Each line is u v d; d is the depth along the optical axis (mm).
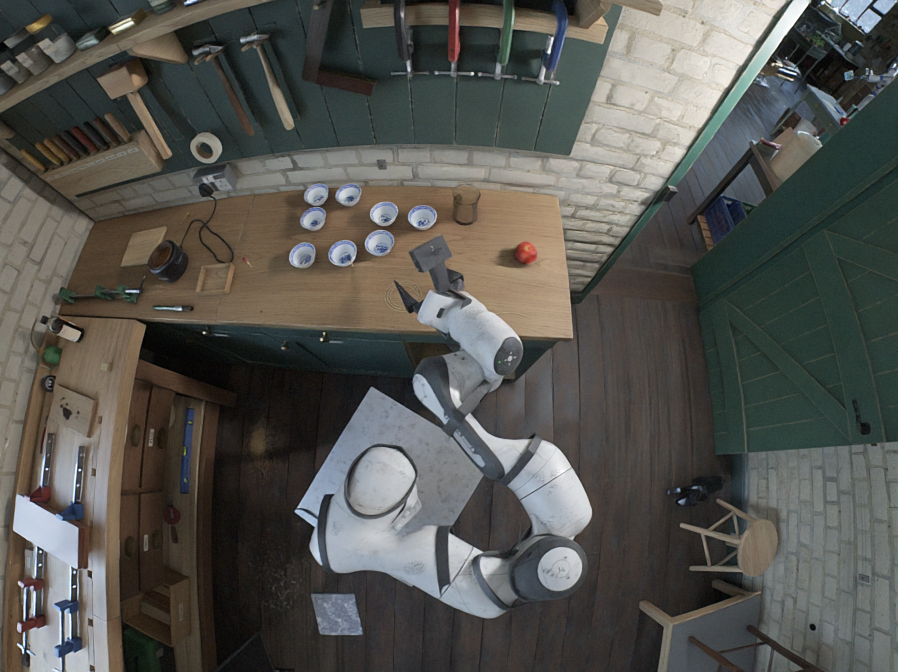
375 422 929
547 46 554
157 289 993
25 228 768
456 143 890
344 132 849
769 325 1263
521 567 435
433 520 847
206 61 558
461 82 691
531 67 630
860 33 2404
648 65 574
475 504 1594
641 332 1863
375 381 1786
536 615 1392
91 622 599
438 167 1014
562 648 1320
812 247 951
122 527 818
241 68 601
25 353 816
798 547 964
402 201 1074
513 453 563
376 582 1460
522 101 730
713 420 1676
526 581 417
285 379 1786
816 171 895
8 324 736
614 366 1803
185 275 1006
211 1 352
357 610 1398
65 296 938
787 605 904
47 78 355
